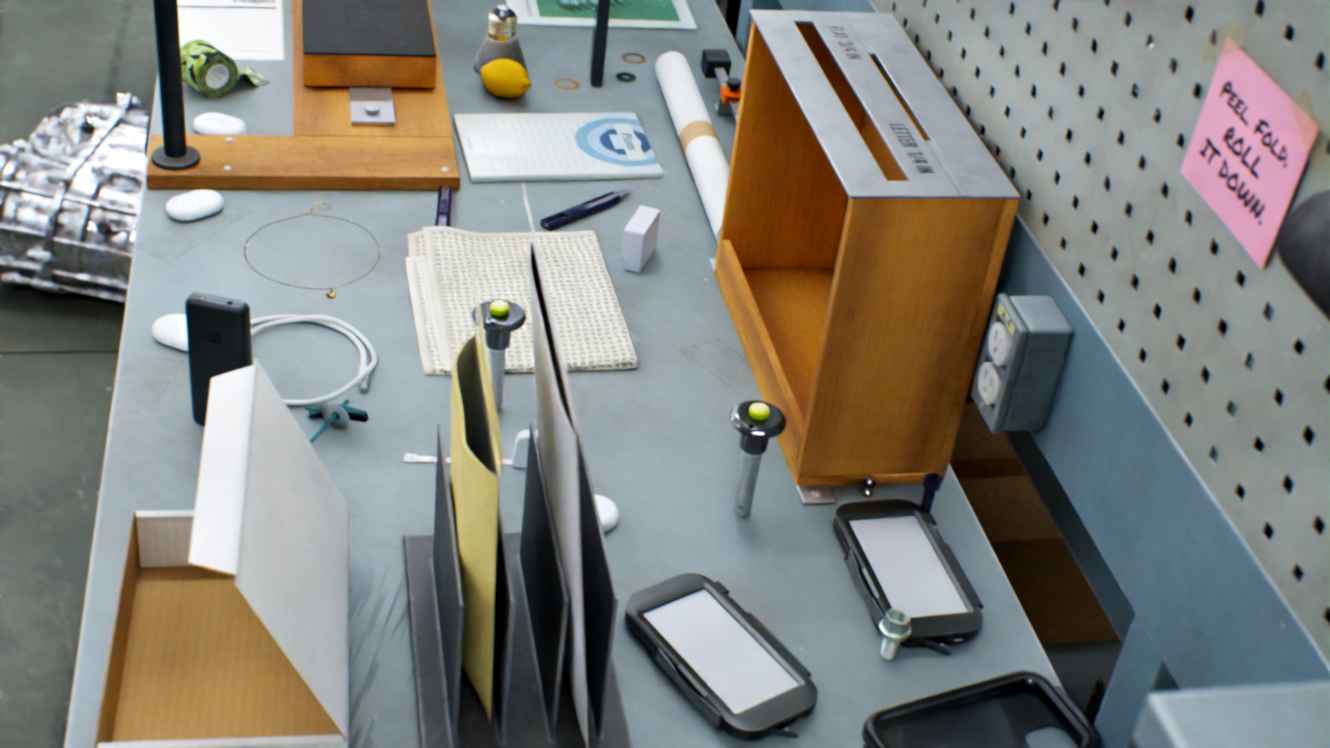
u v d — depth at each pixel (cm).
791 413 149.8
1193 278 111.6
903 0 164.3
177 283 165.2
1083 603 226.5
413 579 131.9
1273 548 102.9
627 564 138.2
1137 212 118.9
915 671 131.4
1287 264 86.3
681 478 148.3
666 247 180.8
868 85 148.7
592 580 121.2
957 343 142.3
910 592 136.5
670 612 131.6
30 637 245.0
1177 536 114.0
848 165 135.6
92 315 313.1
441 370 157.2
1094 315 125.7
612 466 148.6
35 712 233.5
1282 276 101.4
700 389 159.7
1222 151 106.9
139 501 138.2
